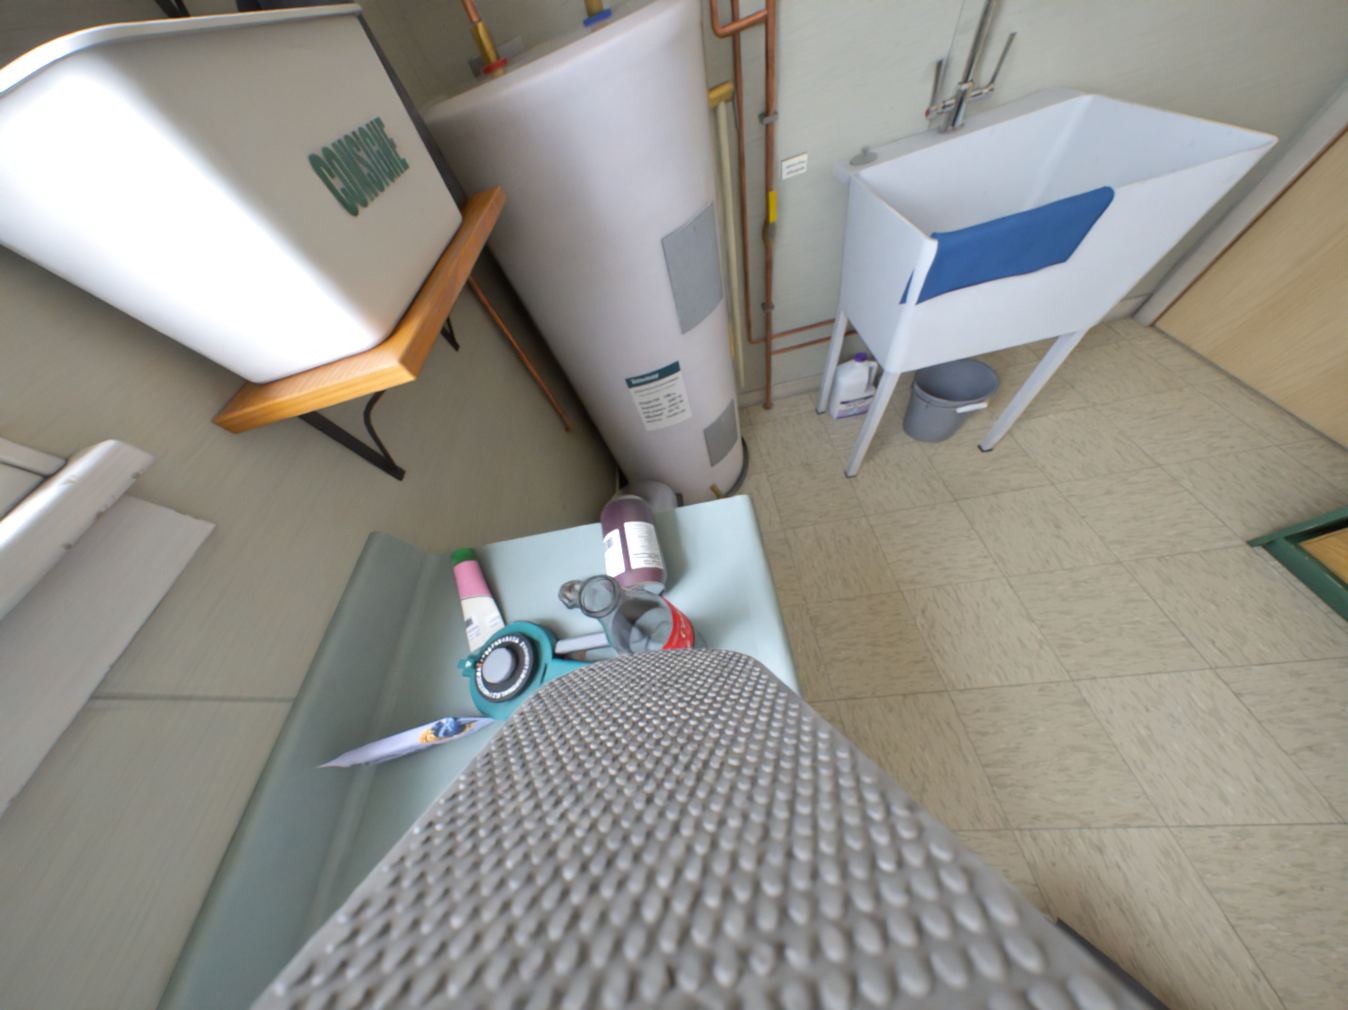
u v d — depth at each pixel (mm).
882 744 957
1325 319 1021
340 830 347
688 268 729
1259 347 1150
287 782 319
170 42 197
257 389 338
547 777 79
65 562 237
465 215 491
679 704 109
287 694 344
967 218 1008
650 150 567
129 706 258
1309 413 1080
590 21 575
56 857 221
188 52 204
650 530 388
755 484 1497
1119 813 794
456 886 54
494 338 836
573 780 77
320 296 272
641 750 85
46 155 194
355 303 289
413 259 361
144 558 269
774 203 993
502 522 727
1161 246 711
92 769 239
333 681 368
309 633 371
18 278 248
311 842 326
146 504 275
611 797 70
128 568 261
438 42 773
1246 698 835
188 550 291
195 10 382
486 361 785
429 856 61
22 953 206
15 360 241
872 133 944
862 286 980
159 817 261
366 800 362
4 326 240
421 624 461
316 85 283
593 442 1387
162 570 276
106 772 244
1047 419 1319
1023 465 1253
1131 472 1152
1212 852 736
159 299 262
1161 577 992
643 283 711
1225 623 911
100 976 227
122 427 279
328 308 279
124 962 236
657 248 673
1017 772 866
